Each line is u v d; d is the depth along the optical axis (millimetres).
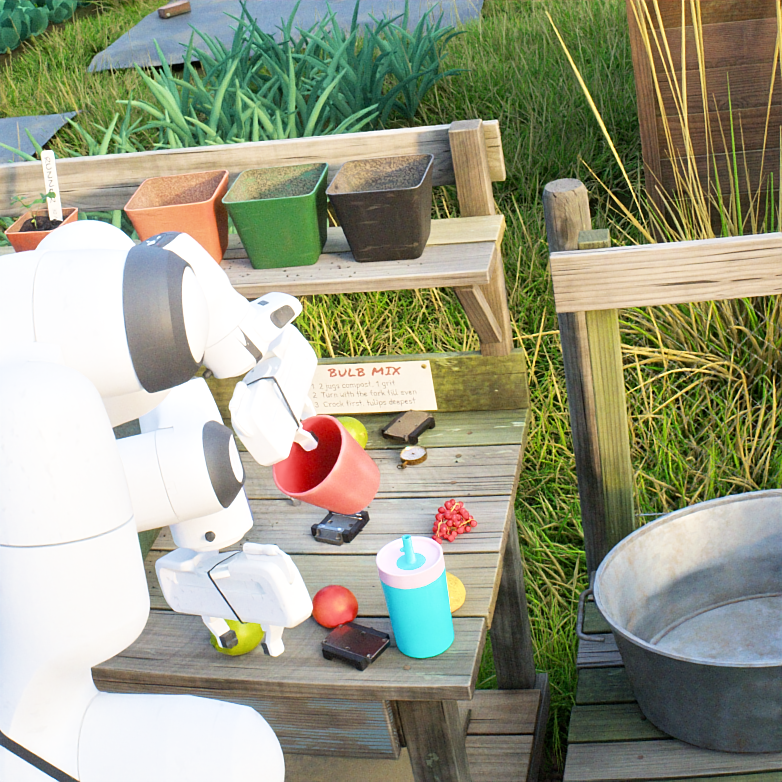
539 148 5407
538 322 3910
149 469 1177
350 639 1422
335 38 6348
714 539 1758
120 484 796
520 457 1805
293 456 1514
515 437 1842
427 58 6370
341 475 1438
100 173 2002
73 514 759
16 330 836
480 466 1783
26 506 752
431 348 3922
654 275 1769
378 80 5163
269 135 4901
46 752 754
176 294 852
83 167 2006
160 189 1887
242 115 5100
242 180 1839
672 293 1772
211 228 1773
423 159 1793
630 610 1699
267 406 1442
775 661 1391
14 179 2041
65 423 771
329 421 1495
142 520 1178
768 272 1732
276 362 1495
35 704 754
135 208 1814
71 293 845
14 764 753
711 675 1442
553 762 2154
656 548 1735
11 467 756
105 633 759
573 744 1606
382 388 1955
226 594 1287
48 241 974
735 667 1408
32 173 2030
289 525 1712
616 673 1738
